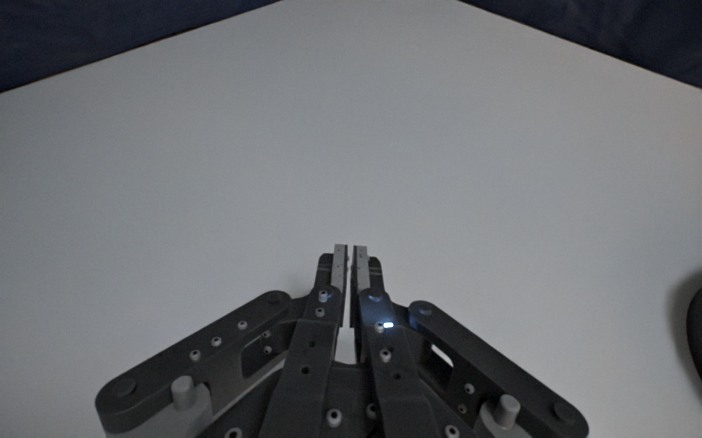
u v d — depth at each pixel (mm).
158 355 90
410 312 116
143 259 272
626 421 205
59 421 203
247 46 490
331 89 424
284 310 112
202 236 286
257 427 75
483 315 245
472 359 99
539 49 492
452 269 268
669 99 416
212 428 75
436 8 578
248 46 490
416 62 466
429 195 316
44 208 303
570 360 227
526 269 269
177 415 83
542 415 83
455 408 106
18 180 324
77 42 436
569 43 504
